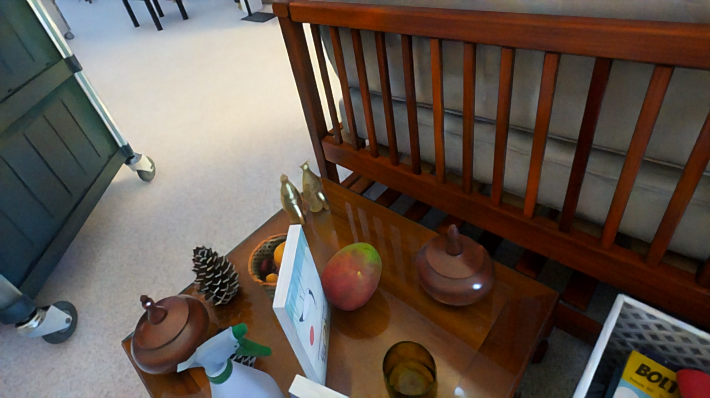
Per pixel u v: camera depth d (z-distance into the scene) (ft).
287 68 7.402
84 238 4.429
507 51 1.797
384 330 2.252
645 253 1.950
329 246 2.846
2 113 3.145
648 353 1.827
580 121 1.912
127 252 4.100
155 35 11.483
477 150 2.390
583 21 1.524
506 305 2.229
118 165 4.520
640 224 1.914
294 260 1.757
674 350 1.832
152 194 4.878
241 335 1.511
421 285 2.267
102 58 10.548
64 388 2.989
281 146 5.204
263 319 2.463
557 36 1.588
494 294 2.299
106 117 4.402
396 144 2.770
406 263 2.596
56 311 3.216
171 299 2.353
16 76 3.356
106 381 2.970
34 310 3.054
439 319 2.241
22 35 3.504
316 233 2.976
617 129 1.811
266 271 2.484
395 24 2.132
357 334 2.264
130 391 2.869
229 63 8.261
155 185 5.030
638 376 1.752
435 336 2.167
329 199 3.259
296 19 2.710
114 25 13.814
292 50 2.922
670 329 1.787
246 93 6.830
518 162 2.232
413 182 2.779
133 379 2.941
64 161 3.716
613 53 1.482
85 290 3.776
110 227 4.501
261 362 2.239
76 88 4.073
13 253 3.016
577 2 1.565
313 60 7.475
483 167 2.424
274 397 1.809
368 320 2.321
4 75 3.239
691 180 1.553
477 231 3.440
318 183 3.024
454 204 2.597
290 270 1.709
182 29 11.440
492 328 2.141
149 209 4.637
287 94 6.474
